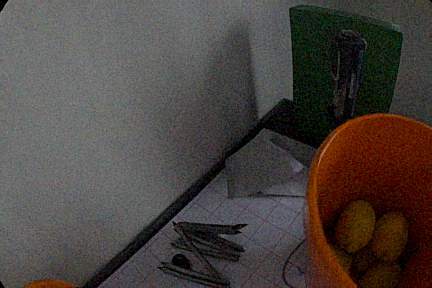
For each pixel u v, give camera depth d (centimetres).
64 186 31.5
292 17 42.6
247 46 54.0
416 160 24.6
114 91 33.5
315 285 24.5
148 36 33.9
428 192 23.1
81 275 38.5
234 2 44.6
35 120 24.5
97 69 29.7
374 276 25.3
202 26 41.4
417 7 62.6
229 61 51.3
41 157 26.8
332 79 46.0
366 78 39.5
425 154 22.8
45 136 26.6
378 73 36.6
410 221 27.2
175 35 37.8
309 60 47.2
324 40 41.2
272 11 56.1
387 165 28.7
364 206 30.6
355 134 26.0
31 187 26.4
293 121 62.9
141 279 41.0
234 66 53.3
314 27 40.7
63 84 26.3
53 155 28.5
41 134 25.9
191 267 42.1
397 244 23.8
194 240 44.4
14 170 23.3
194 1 37.2
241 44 52.1
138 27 31.8
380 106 40.6
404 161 26.4
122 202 42.6
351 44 29.0
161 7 33.0
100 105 32.5
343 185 31.6
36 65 21.7
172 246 46.0
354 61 31.4
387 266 25.0
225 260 42.3
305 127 61.0
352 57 31.0
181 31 38.4
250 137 67.3
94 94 31.0
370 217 29.0
